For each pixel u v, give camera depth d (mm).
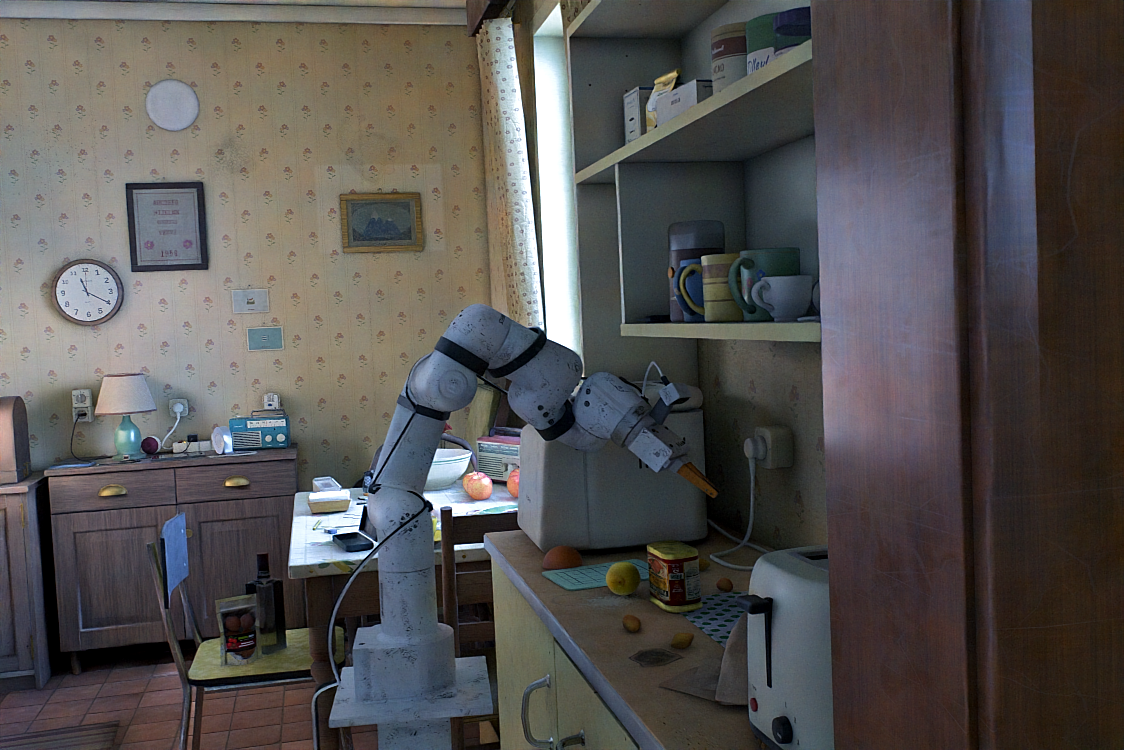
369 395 4645
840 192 520
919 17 446
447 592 2267
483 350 1526
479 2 3599
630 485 1929
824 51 527
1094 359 430
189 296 4459
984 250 422
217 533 4174
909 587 479
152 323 4431
